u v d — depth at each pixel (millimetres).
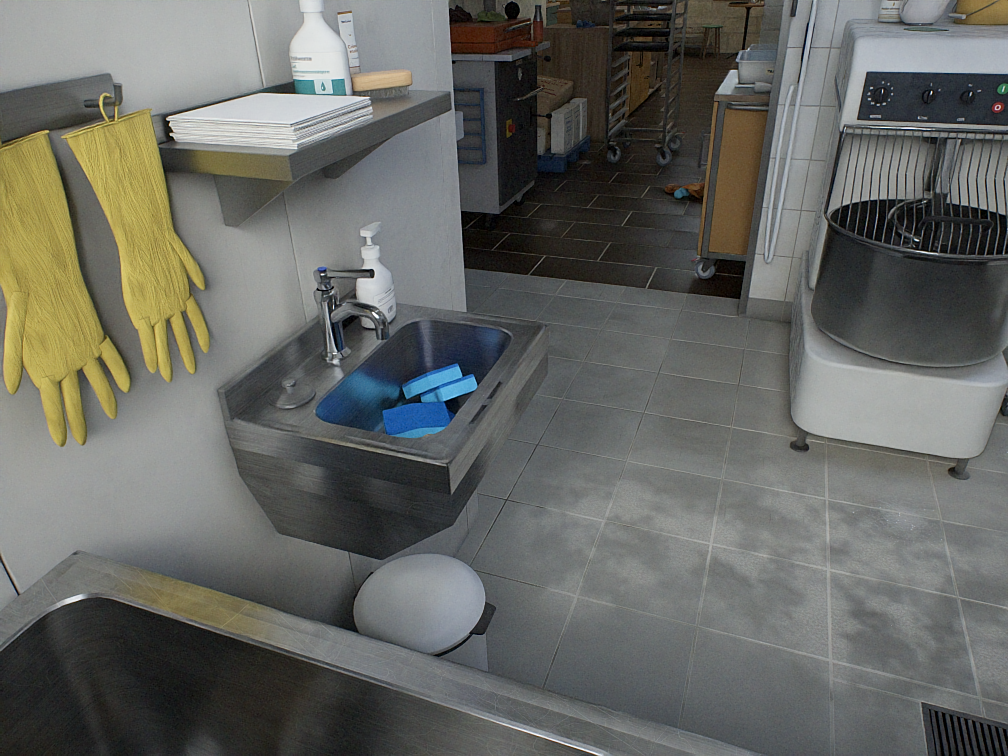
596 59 6006
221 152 782
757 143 3174
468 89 3834
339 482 978
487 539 2028
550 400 2656
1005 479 2195
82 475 794
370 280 1188
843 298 2056
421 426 1095
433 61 1418
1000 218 2130
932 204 1873
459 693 582
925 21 2180
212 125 796
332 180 1157
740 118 3150
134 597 681
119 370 769
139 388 851
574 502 2156
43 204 663
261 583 1141
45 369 689
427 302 1559
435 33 1409
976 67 1850
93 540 822
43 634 672
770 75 3285
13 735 656
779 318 3156
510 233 4279
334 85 974
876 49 1931
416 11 1327
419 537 1000
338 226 1193
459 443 927
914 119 1940
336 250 1198
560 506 2142
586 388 2722
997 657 1649
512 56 3733
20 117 664
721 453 2347
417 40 1346
